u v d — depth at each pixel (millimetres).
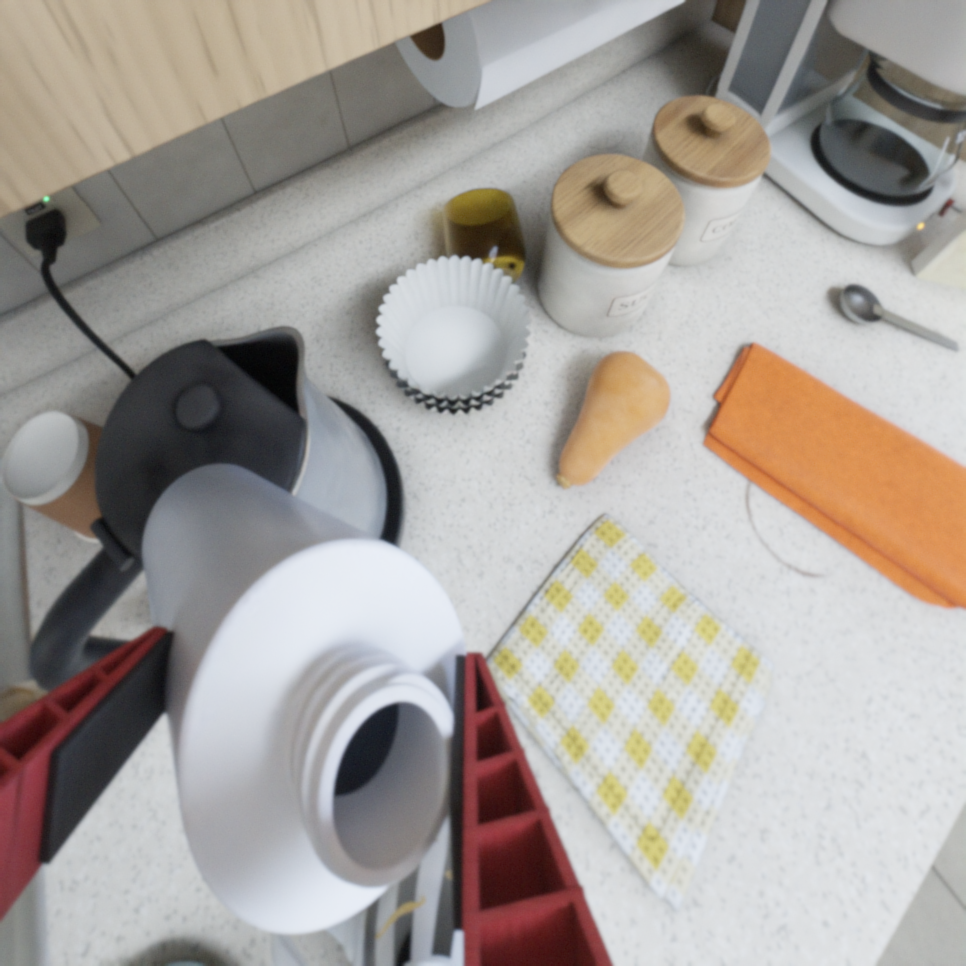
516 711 285
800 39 488
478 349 444
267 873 58
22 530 388
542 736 273
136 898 237
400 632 80
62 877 244
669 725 269
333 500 276
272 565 81
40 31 60
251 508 117
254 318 534
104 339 513
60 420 367
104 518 226
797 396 401
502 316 448
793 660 286
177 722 67
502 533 368
